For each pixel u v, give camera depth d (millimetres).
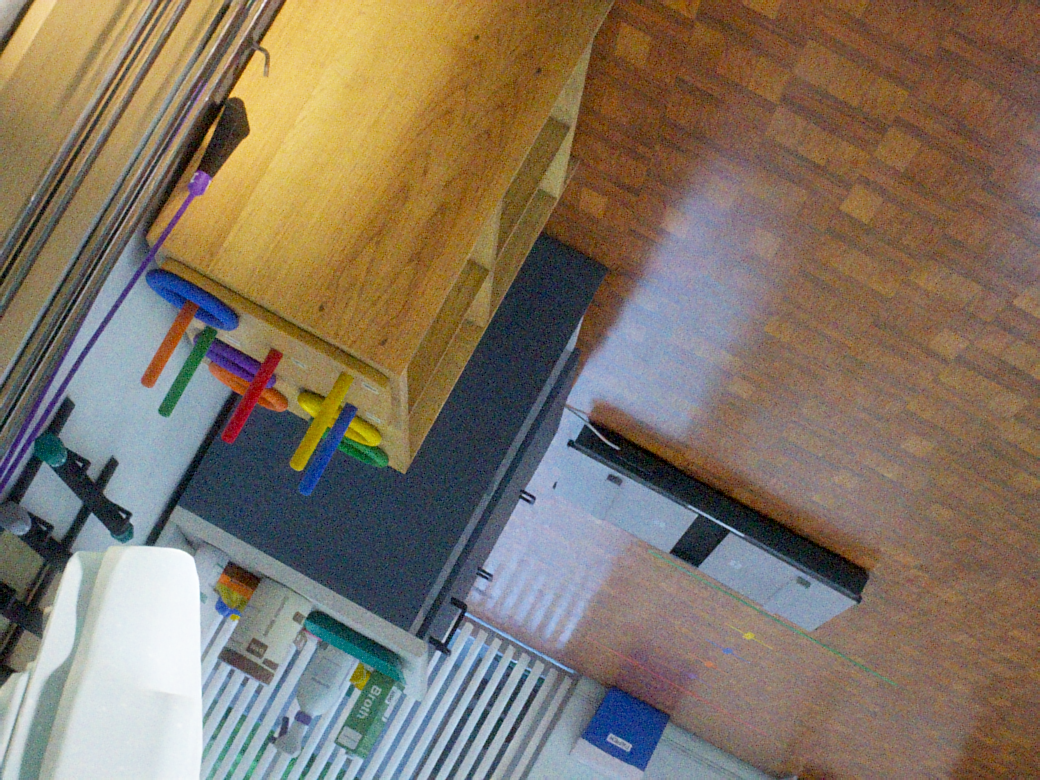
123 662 210
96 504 3908
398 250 3537
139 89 2996
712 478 6442
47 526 3611
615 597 9386
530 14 3604
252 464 4950
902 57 3277
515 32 3598
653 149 4187
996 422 4631
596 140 4303
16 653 4293
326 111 3568
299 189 3547
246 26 3059
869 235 4021
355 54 3584
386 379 3560
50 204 2884
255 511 4934
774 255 4389
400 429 3939
